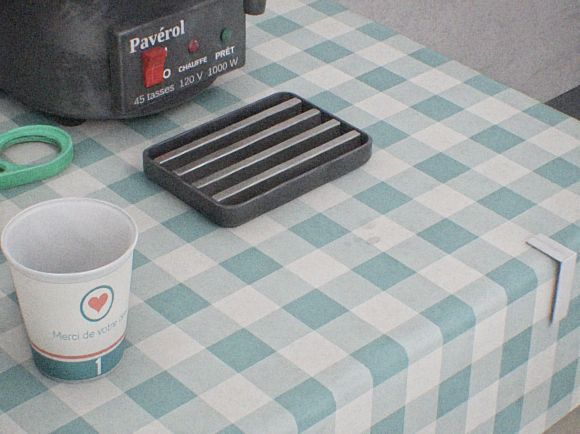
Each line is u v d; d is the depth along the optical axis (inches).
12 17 42.56
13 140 42.98
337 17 50.83
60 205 34.29
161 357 35.14
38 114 44.76
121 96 42.07
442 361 36.92
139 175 41.96
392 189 41.63
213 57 43.88
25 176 41.26
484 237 39.71
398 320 36.55
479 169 42.63
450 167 42.69
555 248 39.20
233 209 39.30
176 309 36.73
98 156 42.78
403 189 41.64
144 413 33.45
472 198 41.32
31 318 33.24
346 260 38.67
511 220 40.43
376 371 35.11
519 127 44.73
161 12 42.03
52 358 33.77
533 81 95.30
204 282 37.71
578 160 43.18
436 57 48.49
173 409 33.59
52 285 32.11
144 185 41.52
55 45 42.25
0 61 44.06
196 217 40.22
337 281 37.87
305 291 37.48
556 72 96.80
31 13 42.00
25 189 41.22
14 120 44.42
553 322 39.89
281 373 34.74
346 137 42.51
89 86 42.80
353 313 36.75
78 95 43.00
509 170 42.62
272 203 40.27
